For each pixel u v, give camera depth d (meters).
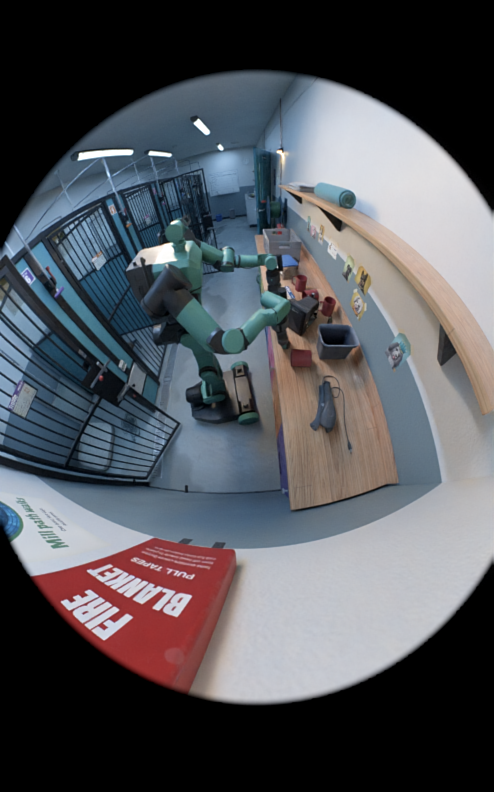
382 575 0.110
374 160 0.253
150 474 1.438
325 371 0.808
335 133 0.318
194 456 1.519
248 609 0.110
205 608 0.082
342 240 0.729
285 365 0.834
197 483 1.408
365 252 0.573
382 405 0.640
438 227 0.184
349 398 0.739
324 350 0.761
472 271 0.138
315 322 0.954
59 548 0.085
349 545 0.223
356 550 0.197
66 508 0.232
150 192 1.159
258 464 1.468
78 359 1.202
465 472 0.199
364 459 0.614
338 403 0.733
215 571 0.149
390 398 0.582
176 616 0.063
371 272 0.576
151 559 0.147
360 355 0.777
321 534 0.312
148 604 0.066
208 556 0.189
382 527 0.239
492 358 0.119
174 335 0.808
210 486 1.395
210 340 0.496
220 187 3.944
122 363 1.196
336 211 0.415
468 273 0.152
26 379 0.746
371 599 0.081
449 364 0.280
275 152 1.339
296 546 0.277
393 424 0.561
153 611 0.060
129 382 1.312
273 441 1.550
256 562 0.228
